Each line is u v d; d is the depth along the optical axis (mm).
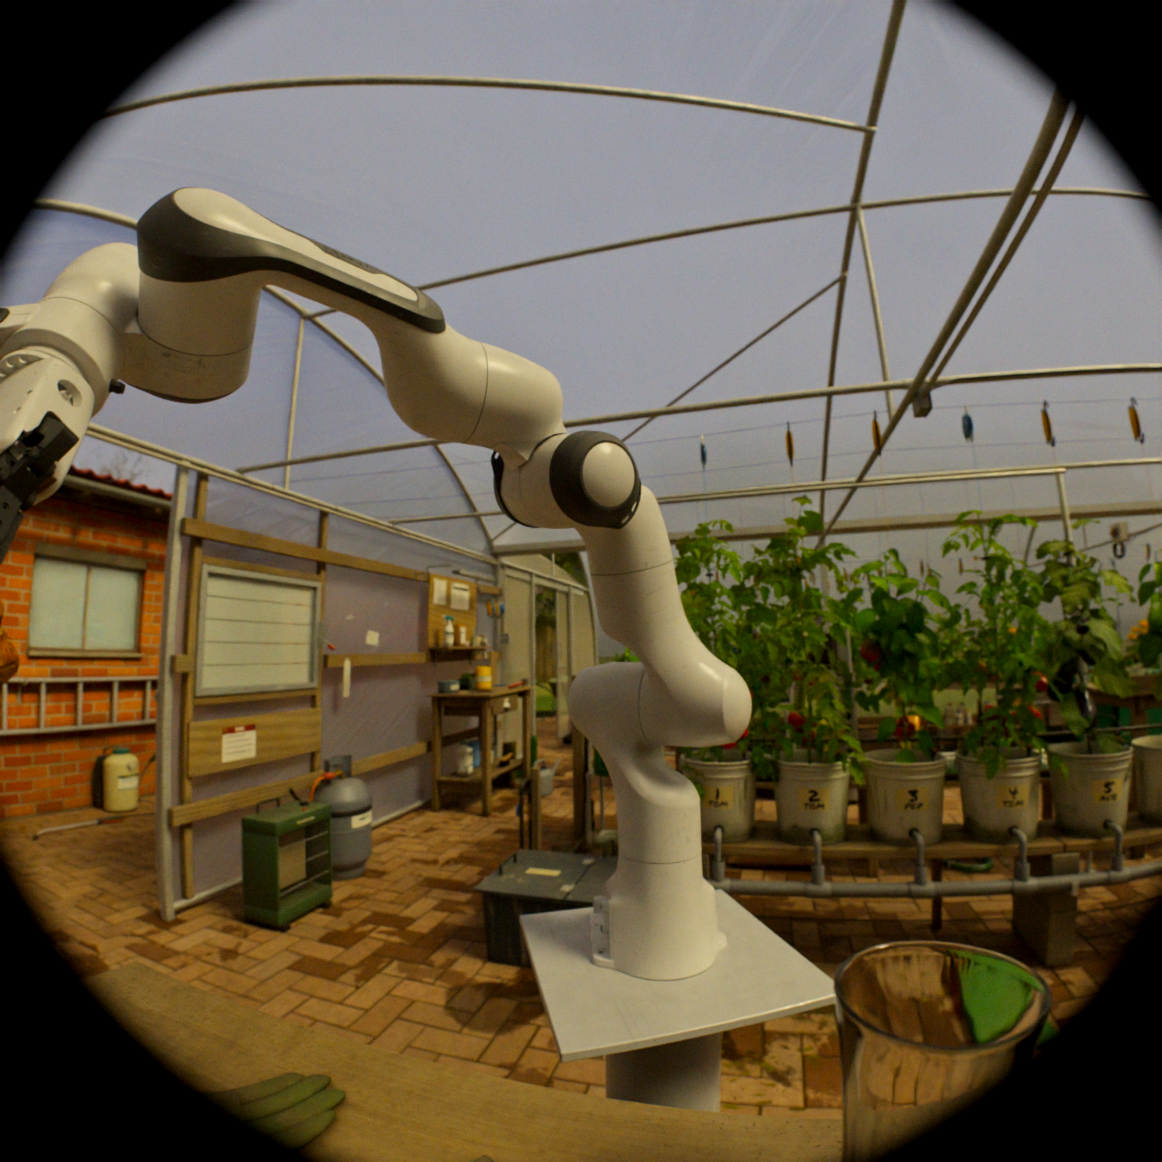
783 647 3050
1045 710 5183
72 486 3442
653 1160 272
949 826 2025
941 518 4514
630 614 706
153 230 371
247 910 2187
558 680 7287
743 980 651
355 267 475
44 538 3526
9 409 302
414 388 542
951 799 3846
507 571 5891
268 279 430
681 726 707
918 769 1870
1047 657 1802
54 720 3492
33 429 310
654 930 682
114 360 400
